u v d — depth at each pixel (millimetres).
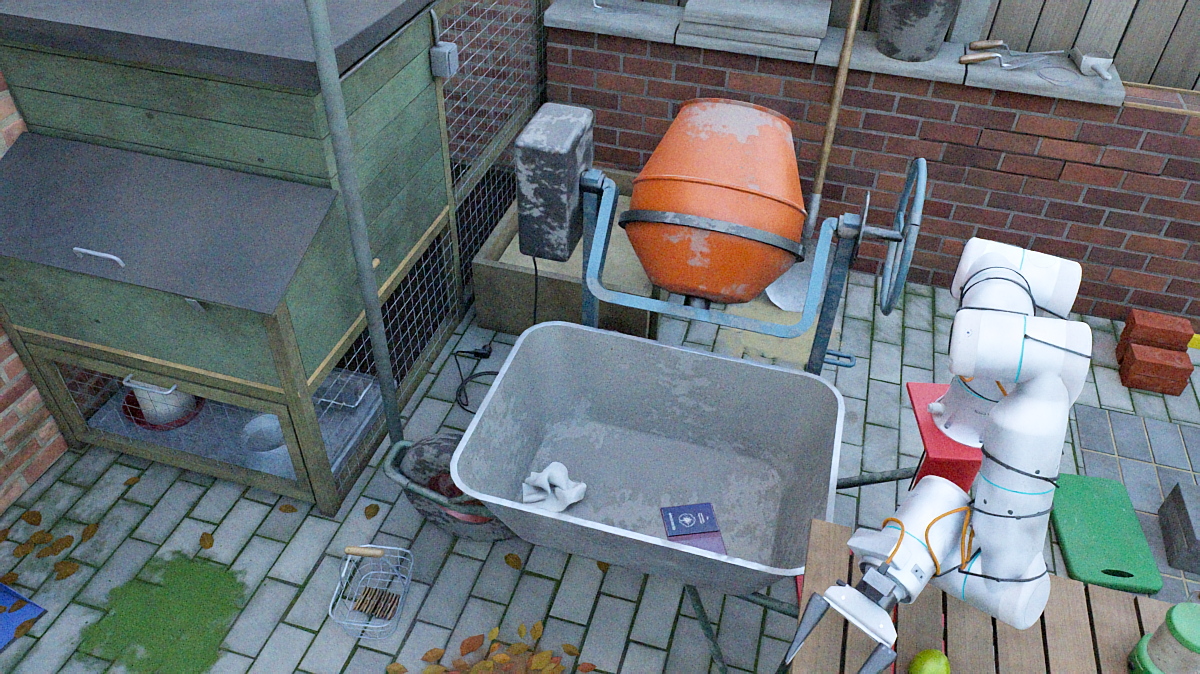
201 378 2294
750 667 2232
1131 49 3004
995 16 3062
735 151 2074
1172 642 1373
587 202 2344
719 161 2065
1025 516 1273
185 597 2332
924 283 3496
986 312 1280
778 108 3199
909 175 2235
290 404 2249
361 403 2827
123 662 2189
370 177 2350
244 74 1965
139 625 2266
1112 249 3186
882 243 3435
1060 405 1237
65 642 2229
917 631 1513
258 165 2193
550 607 2350
